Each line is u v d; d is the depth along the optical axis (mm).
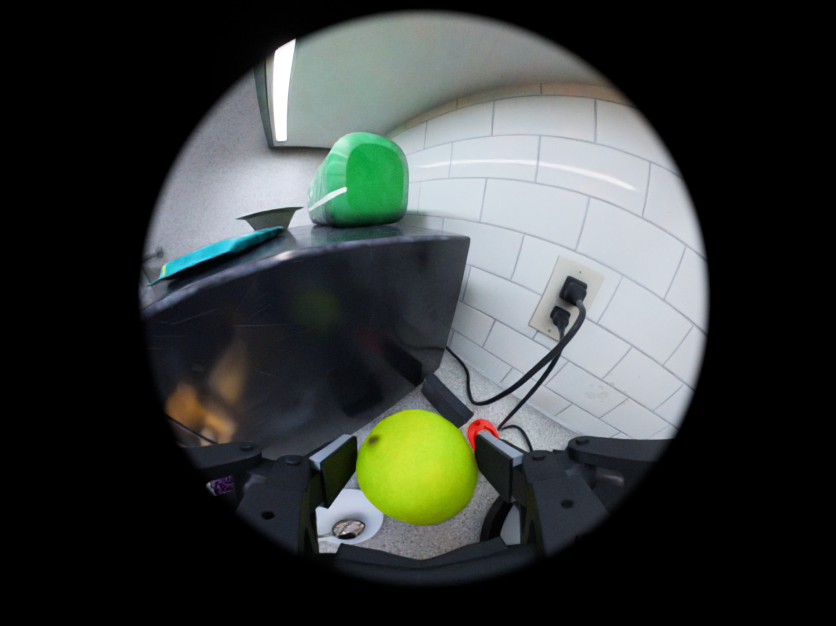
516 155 131
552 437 154
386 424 63
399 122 216
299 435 86
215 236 166
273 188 254
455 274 172
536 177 128
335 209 131
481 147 157
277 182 254
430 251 123
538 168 121
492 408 227
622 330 94
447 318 208
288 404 72
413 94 125
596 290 115
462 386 271
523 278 192
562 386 172
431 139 202
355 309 93
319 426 104
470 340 303
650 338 59
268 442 58
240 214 209
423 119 189
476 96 110
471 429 192
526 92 66
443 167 215
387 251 93
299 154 254
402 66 63
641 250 59
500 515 62
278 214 182
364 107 149
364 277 89
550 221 139
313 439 102
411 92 120
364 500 83
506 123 113
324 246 64
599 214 89
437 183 237
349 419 138
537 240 161
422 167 244
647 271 58
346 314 89
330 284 74
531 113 83
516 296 208
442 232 157
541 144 101
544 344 190
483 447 51
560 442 141
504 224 187
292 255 53
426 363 227
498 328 247
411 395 247
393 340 138
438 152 207
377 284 99
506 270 208
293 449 82
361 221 159
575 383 154
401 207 188
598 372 123
